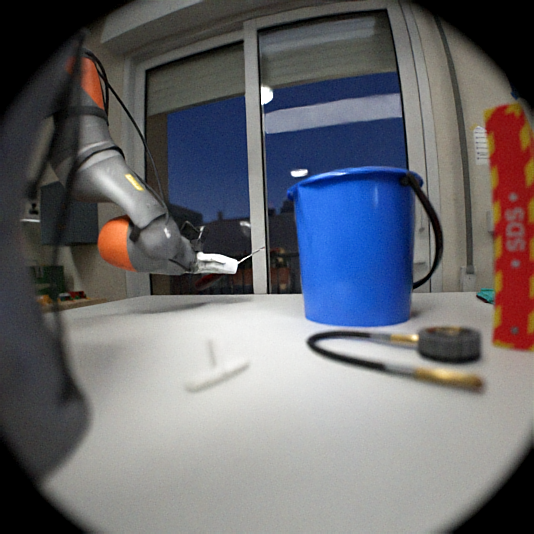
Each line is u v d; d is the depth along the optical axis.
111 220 0.562
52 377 0.168
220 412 0.217
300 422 0.198
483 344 0.336
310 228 0.498
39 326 0.175
